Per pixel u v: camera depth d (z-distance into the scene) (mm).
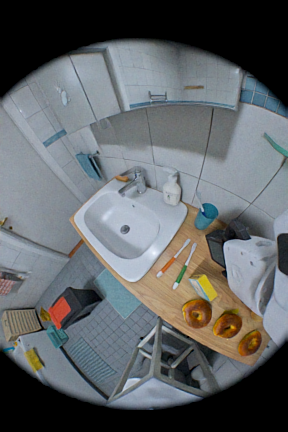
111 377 442
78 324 876
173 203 413
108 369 514
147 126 262
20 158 455
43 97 261
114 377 443
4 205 492
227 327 177
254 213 228
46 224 956
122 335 773
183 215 398
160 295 294
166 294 292
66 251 1373
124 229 572
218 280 269
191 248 349
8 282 549
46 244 1046
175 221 393
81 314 750
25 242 749
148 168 442
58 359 448
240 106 76
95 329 834
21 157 458
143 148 358
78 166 886
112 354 642
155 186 520
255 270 65
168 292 294
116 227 605
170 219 402
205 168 264
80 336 782
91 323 878
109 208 658
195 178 321
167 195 394
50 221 986
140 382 143
